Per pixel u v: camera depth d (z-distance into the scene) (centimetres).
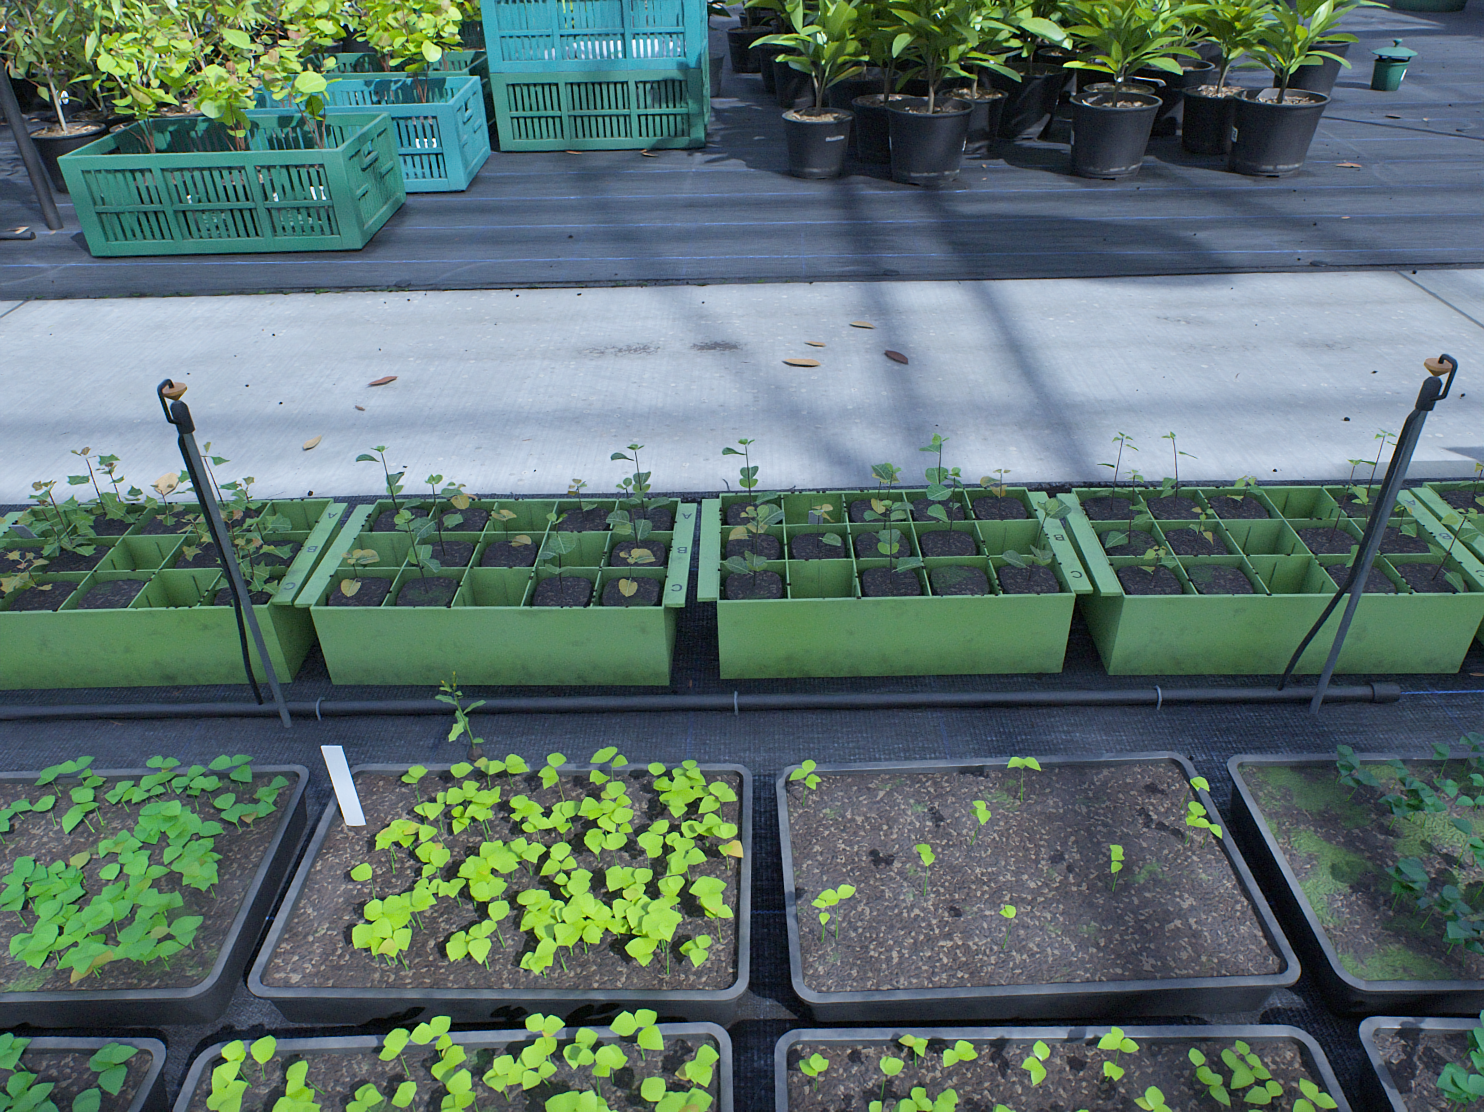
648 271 220.4
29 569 113.4
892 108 273.7
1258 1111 64.5
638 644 107.3
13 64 259.8
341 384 176.4
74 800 87.6
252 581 108.4
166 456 156.2
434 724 106.0
